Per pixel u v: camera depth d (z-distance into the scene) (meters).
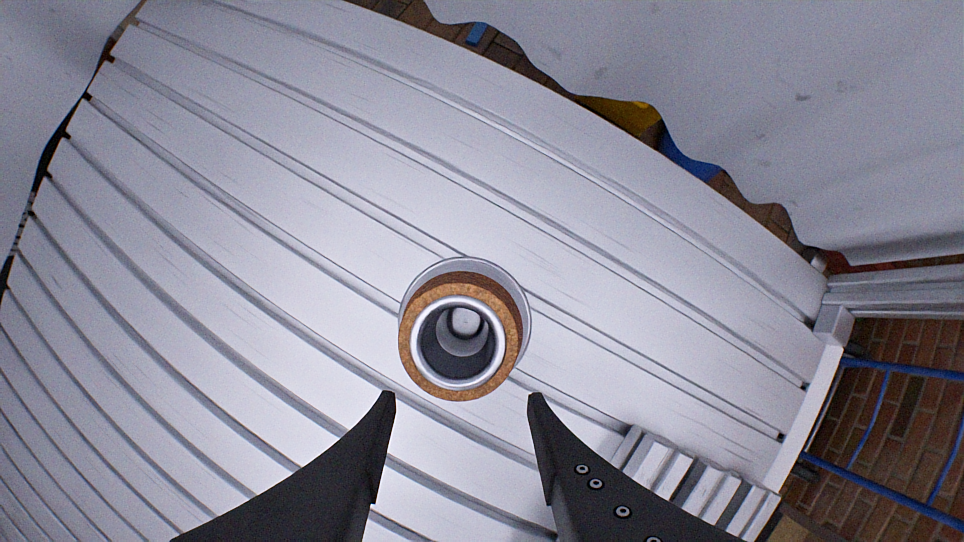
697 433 0.275
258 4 0.306
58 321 0.275
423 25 1.221
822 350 0.281
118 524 0.256
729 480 0.232
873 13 0.098
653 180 0.293
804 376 0.279
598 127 0.296
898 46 0.102
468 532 0.266
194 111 0.307
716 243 0.289
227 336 0.278
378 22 0.303
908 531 0.567
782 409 0.276
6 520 0.245
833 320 0.261
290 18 0.304
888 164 0.164
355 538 0.074
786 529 1.064
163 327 0.277
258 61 0.300
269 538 0.062
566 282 0.285
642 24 0.200
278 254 0.284
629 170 0.293
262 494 0.075
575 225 0.289
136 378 0.272
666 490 0.232
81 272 0.292
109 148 0.292
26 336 0.272
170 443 0.268
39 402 0.265
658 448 0.235
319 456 0.093
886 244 0.230
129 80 0.299
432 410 0.287
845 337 0.256
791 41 0.147
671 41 0.210
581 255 0.287
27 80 0.227
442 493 0.270
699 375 0.279
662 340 0.281
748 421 0.287
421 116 0.295
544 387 0.289
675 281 0.286
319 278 0.283
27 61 0.215
